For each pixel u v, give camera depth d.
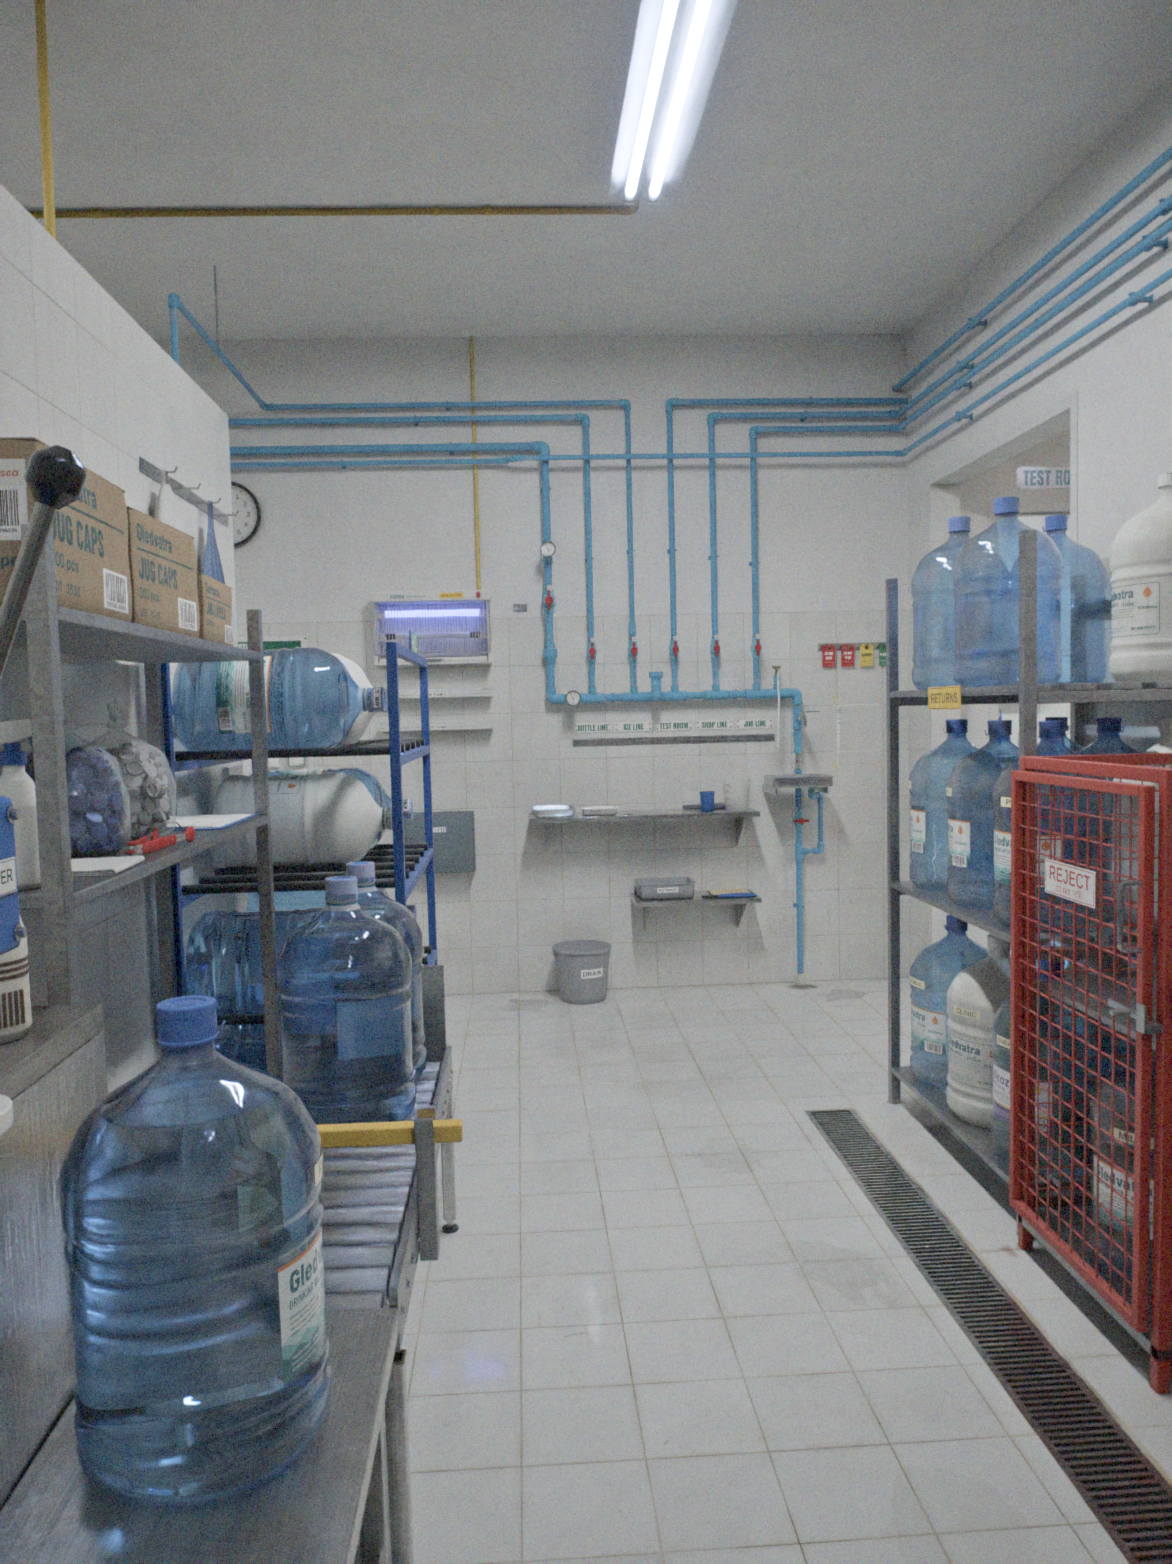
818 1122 3.296
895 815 3.371
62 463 0.721
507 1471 1.805
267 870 2.602
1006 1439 1.849
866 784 4.946
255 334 4.625
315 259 3.882
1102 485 3.253
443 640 4.801
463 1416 1.951
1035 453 4.687
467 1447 1.868
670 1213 2.725
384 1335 1.414
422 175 3.294
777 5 2.527
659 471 4.809
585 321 4.577
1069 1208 2.506
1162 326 2.924
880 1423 1.902
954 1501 1.707
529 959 4.919
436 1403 1.991
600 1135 3.239
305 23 2.549
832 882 4.967
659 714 4.877
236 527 4.712
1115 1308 2.049
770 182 3.393
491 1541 1.651
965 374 4.049
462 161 3.216
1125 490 3.130
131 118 2.931
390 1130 1.774
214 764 2.984
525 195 3.441
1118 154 3.104
